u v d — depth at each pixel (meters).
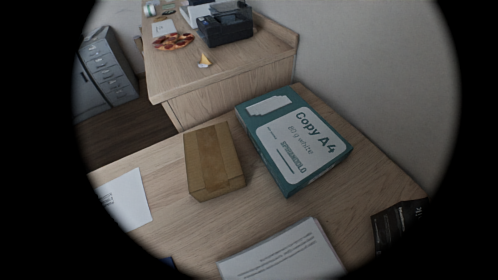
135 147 1.283
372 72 0.436
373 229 0.329
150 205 0.370
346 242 0.320
